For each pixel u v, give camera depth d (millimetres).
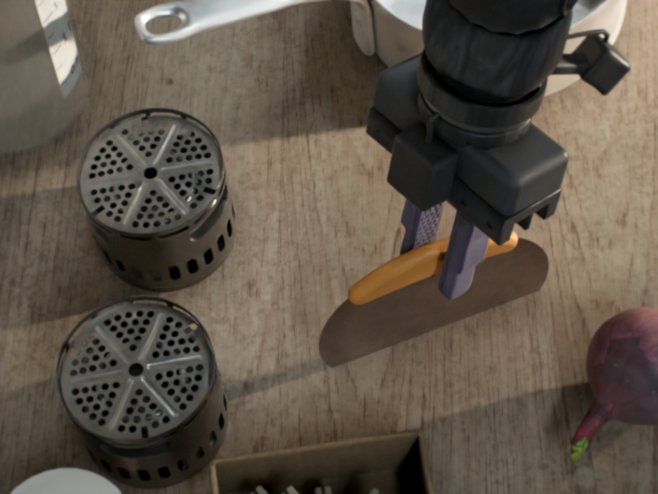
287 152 1137
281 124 1149
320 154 1134
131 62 1186
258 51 1183
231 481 991
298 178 1125
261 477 991
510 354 1046
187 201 1052
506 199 872
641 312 980
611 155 1117
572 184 1107
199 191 1040
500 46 842
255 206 1116
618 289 1064
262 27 1194
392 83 909
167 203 1107
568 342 1047
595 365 980
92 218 1060
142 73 1181
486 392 1033
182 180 1045
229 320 1072
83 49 1196
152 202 1038
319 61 1175
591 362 986
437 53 857
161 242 1032
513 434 1017
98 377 978
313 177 1125
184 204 1036
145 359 981
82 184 1050
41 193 1134
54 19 1067
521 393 1031
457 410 1028
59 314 1084
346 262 1089
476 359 1045
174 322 993
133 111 1070
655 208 1093
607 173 1110
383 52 1152
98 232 1055
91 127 1159
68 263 1103
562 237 1087
